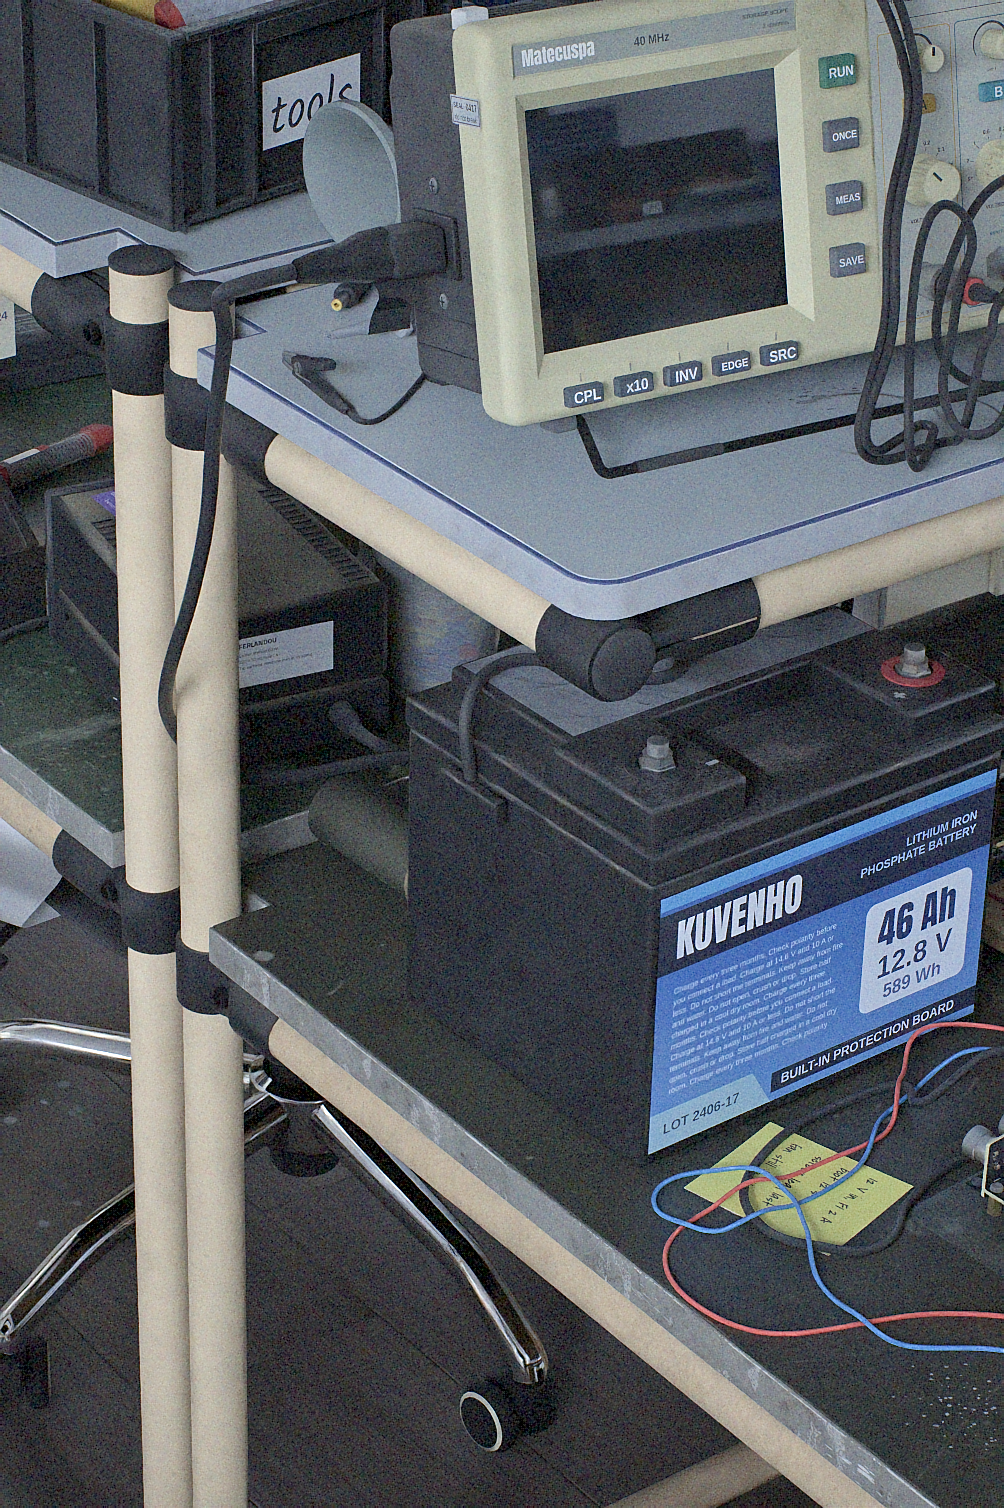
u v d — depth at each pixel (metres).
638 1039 1.578
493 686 1.616
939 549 1.554
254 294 1.713
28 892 2.394
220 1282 1.881
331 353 1.629
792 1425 1.491
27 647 1.985
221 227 1.729
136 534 1.727
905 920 1.648
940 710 1.614
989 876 1.674
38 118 1.758
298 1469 2.580
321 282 1.496
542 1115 1.642
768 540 1.488
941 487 1.536
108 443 2.184
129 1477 2.569
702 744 1.612
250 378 1.606
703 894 1.560
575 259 1.488
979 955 1.692
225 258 1.698
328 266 1.491
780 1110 1.650
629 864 1.545
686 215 1.507
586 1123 1.627
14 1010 3.058
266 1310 2.730
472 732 1.616
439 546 1.528
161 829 1.801
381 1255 2.789
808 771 1.594
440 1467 2.585
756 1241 1.568
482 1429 2.588
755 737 1.618
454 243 1.504
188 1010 1.810
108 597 1.889
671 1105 1.602
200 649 1.711
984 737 1.630
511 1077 1.667
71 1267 2.593
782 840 1.578
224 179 1.726
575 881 1.581
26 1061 2.996
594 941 1.583
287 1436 2.610
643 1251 1.560
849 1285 1.544
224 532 1.687
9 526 1.993
